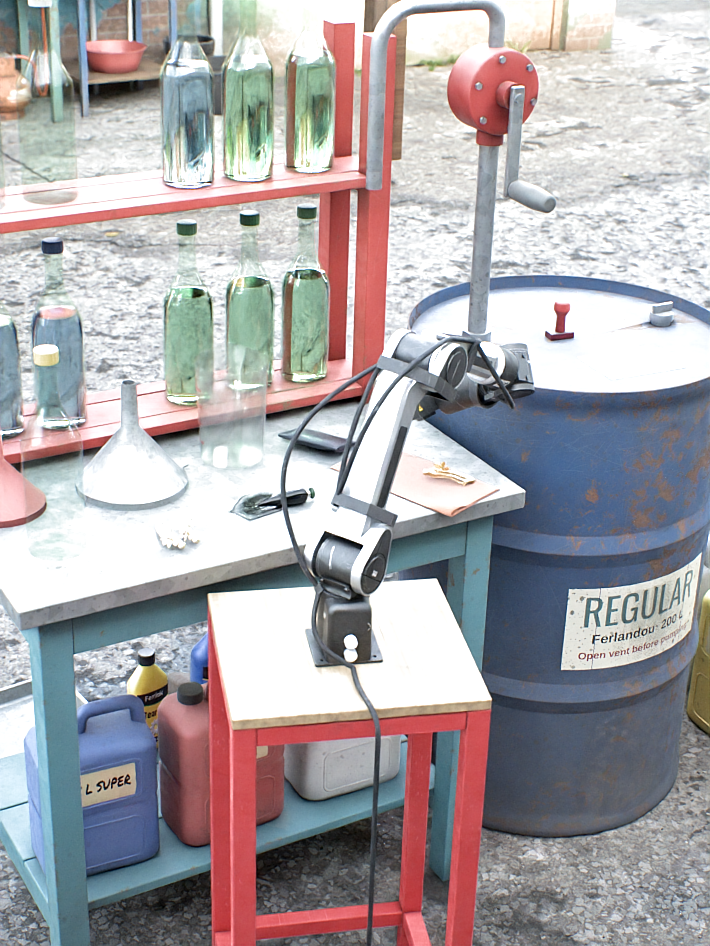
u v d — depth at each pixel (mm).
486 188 2523
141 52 7785
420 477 2466
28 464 2470
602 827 2886
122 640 2214
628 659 2741
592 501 2582
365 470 2023
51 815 2272
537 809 2853
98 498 2346
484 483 2453
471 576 2500
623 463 2559
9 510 2282
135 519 2316
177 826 2562
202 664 2772
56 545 2237
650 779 2918
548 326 2816
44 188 2429
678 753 3083
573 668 2722
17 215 2299
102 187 2442
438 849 2750
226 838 2362
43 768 2256
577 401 2498
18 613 2074
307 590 2223
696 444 2622
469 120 2452
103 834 2461
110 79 7664
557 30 9528
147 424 2535
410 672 2042
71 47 8011
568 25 9475
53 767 2239
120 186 2450
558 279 3006
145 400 2622
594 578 2646
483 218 2544
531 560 2636
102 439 2491
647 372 2630
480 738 2016
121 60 7721
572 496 2578
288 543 2264
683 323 2852
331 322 2778
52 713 2201
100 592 2125
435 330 2780
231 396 2648
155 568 2187
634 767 2868
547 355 2689
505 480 2471
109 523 2302
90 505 2351
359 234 2613
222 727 2274
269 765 2571
